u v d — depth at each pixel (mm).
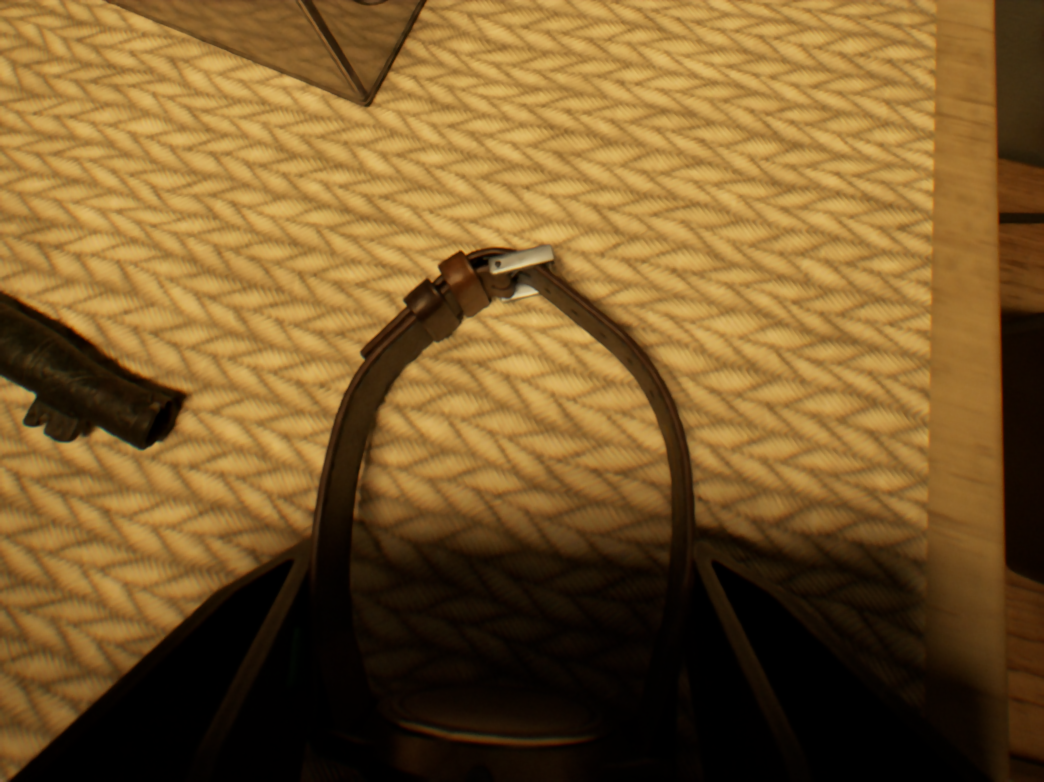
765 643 97
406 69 156
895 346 128
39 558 120
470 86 153
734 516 119
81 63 160
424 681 111
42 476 126
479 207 142
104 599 118
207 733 72
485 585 116
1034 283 348
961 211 140
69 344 129
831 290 133
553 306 134
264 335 134
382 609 115
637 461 122
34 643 115
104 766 82
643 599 114
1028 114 340
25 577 119
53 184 148
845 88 149
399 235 140
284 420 128
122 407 121
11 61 161
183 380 131
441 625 114
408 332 117
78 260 141
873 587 114
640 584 115
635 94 151
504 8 161
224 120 152
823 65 152
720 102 149
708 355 129
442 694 100
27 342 126
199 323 135
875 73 150
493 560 117
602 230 139
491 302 134
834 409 124
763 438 123
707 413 125
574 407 126
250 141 150
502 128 149
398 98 153
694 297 133
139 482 124
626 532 118
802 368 127
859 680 85
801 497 119
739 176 142
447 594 116
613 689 110
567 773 82
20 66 160
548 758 82
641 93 151
